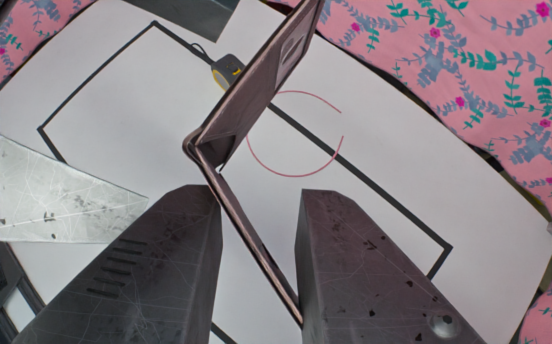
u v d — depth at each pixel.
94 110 0.500
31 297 0.377
